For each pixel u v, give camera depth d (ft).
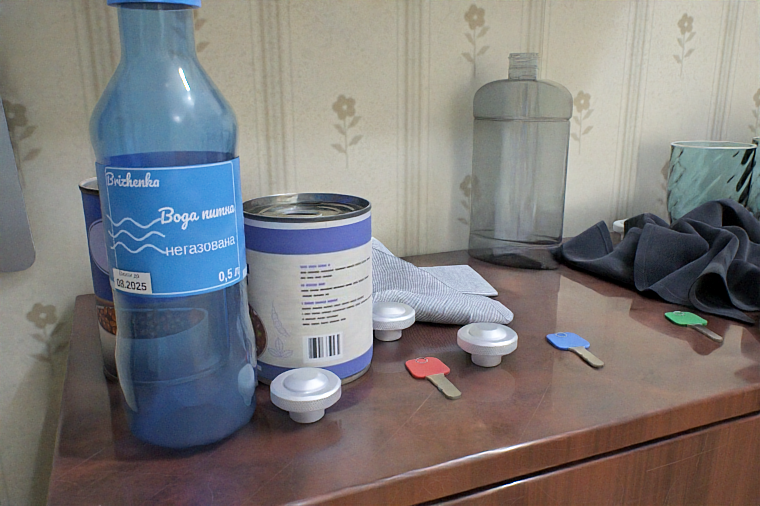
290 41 1.785
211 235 0.905
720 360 1.286
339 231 1.109
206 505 0.859
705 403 1.136
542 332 1.434
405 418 1.075
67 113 1.619
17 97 1.570
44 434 1.794
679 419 1.119
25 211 1.570
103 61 1.621
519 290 1.719
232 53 1.734
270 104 1.807
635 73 2.265
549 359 1.296
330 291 1.128
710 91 2.419
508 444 0.997
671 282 1.640
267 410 1.104
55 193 1.654
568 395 1.149
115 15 1.606
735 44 2.408
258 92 1.786
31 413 1.766
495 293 1.669
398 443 1.002
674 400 1.129
